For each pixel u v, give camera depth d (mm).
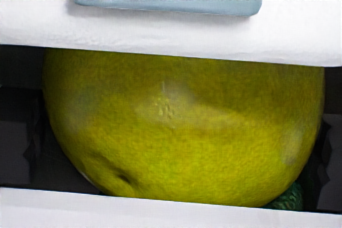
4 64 204
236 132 122
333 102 178
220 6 60
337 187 145
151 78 120
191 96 119
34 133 152
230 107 121
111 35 69
